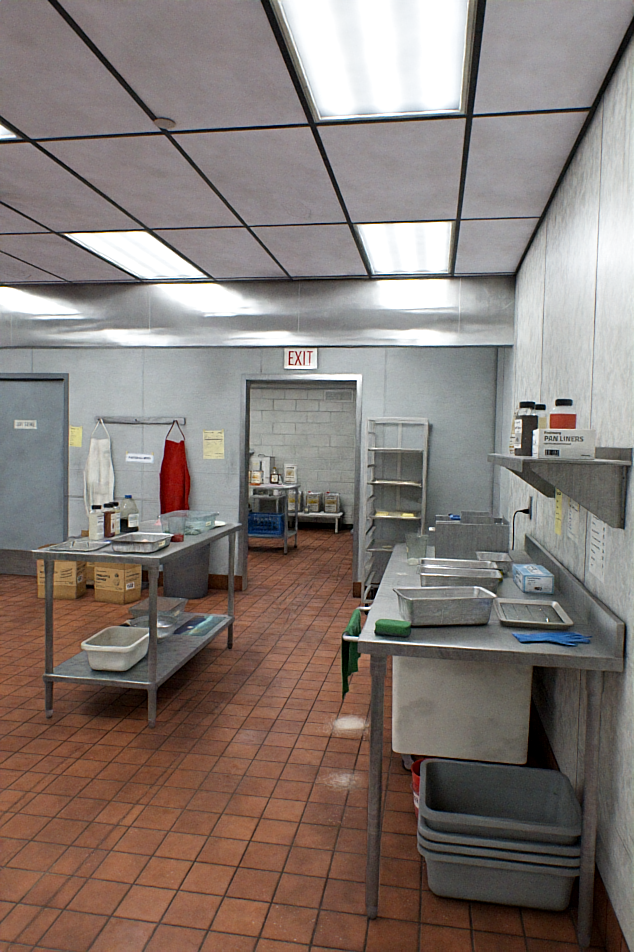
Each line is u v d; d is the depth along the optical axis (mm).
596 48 2152
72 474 7058
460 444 6399
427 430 6377
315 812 2763
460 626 2248
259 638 5182
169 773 3060
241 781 3001
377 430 6521
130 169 3199
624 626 1970
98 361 6956
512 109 2551
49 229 4141
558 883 2166
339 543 10158
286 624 5595
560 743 2855
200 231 4125
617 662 1947
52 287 5612
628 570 1946
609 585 2148
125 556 3466
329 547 9750
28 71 2359
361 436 6549
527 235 4073
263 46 2179
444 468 6433
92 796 2850
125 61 2282
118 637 3994
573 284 2862
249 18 2036
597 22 2020
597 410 2374
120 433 6951
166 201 3621
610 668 1951
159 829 2619
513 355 5024
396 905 2216
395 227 4003
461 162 3039
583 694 2461
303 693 4067
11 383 7246
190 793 2890
